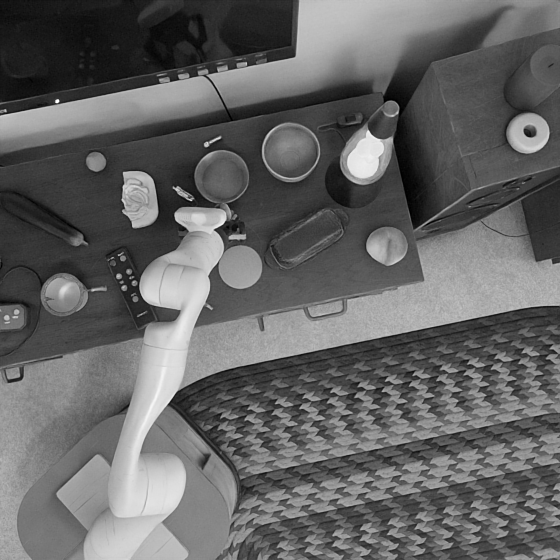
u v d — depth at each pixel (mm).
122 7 635
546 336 1697
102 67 756
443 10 1038
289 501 1656
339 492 1658
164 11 658
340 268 1159
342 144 1182
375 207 1170
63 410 1688
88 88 807
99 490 1361
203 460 1549
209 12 679
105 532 894
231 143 1184
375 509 1653
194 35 723
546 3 1092
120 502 773
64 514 1366
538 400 1680
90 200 1174
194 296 788
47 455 1676
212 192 1168
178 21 685
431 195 1136
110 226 1169
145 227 1168
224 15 692
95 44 698
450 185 1018
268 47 794
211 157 1162
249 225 1168
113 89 826
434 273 1720
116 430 1383
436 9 1029
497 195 1188
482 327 1702
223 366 1697
